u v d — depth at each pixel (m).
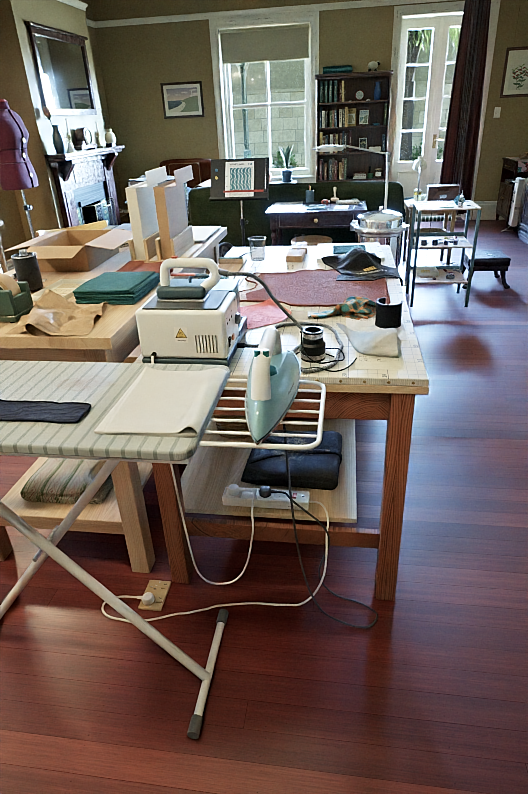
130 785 1.254
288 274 2.197
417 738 1.319
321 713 1.384
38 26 4.820
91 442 0.967
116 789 1.247
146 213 2.085
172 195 2.054
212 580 1.798
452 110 6.572
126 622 1.662
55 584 1.812
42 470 1.933
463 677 1.455
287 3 6.398
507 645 1.535
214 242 2.447
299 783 1.242
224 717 1.386
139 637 1.612
